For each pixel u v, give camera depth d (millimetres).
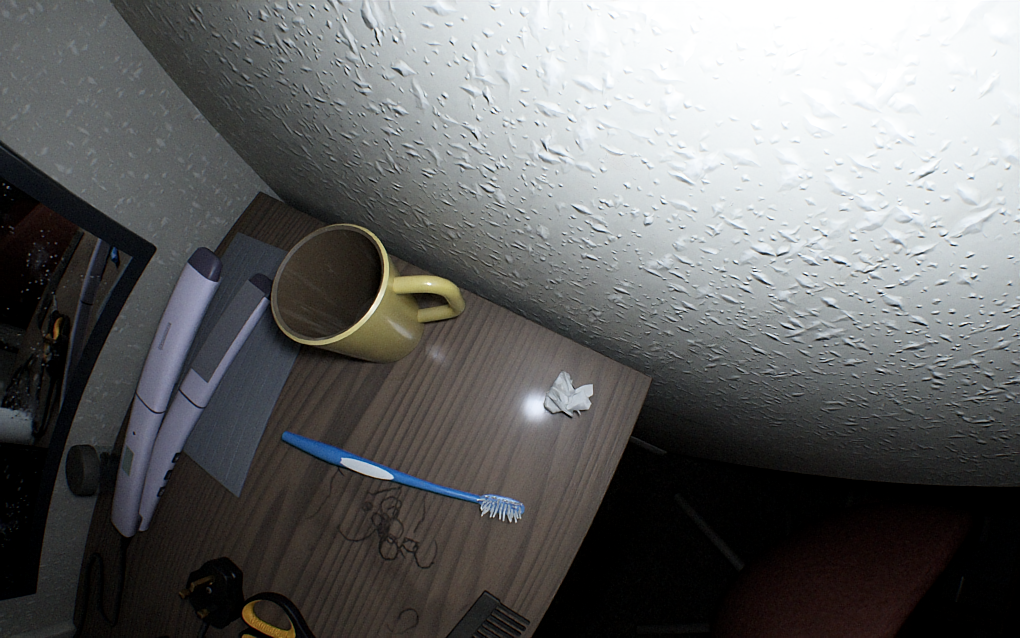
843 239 77
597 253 152
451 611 187
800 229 84
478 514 210
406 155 148
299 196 291
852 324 102
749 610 333
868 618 188
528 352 247
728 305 137
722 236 104
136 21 103
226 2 84
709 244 110
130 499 158
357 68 105
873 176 57
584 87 80
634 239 129
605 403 236
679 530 832
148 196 191
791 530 736
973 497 621
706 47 56
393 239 276
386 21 81
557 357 246
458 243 218
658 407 384
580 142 98
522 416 232
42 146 91
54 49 69
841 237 77
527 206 144
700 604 756
